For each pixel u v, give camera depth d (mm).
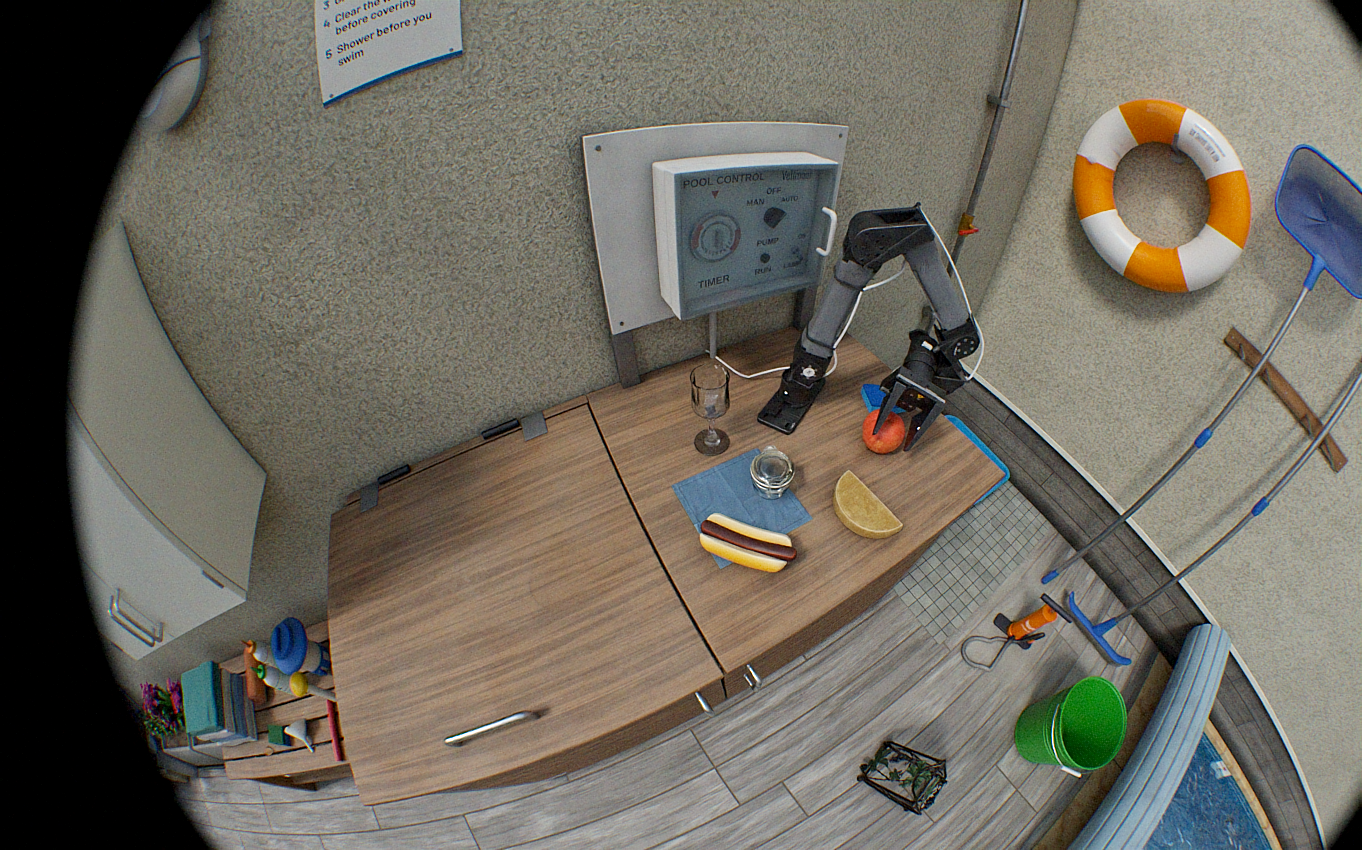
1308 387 502
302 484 474
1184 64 461
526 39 326
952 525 1632
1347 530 361
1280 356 582
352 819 453
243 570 259
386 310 454
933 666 1227
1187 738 598
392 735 317
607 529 615
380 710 335
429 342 538
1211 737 800
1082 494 1466
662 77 473
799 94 603
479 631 467
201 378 221
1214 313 766
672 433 763
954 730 1063
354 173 298
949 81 714
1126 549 1309
